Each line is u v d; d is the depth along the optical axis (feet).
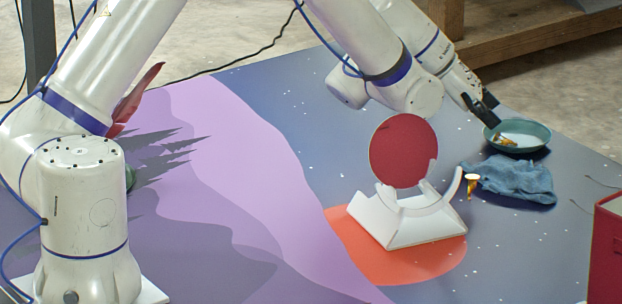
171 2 10.373
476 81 11.923
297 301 10.207
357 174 11.701
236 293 10.311
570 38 19.503
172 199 11.443
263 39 20.509
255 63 13.505
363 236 10.907
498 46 18.945
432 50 11.658
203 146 12.168
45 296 10.102
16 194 9.959
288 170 11.786
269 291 10.321
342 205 11.297
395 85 11.080
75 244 9.917
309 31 20.699
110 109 10.446
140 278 10.270
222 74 13.325
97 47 10.324
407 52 11.073
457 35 18.733
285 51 20.153
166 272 10.563
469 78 11.801
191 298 10.272
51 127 10.260
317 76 13.238
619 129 17.976
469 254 10.660
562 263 10.527
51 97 10.294
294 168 11.811
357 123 12.444
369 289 10.309
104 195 9.828
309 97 12.884
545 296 10.179
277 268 10.569
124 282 10.101
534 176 11.327
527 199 11.289
